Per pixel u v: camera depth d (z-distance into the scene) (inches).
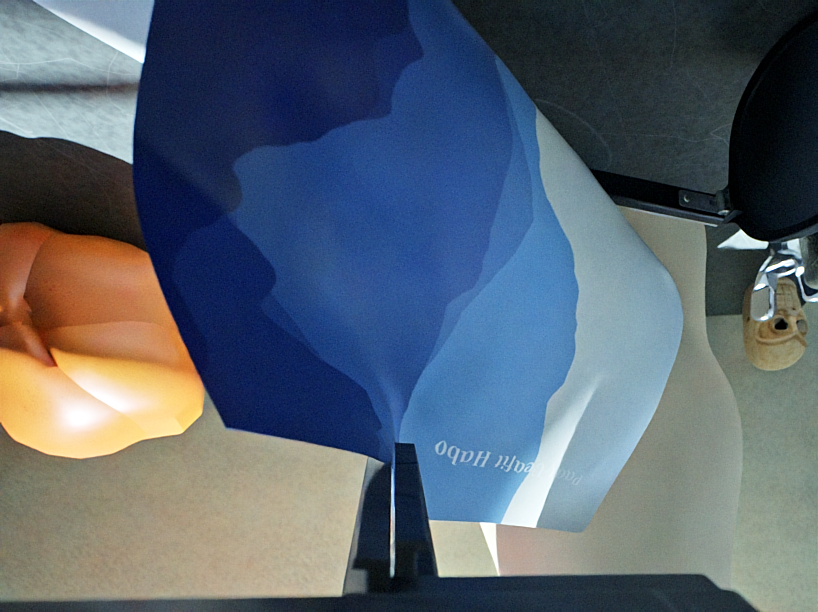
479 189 6.23
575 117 8.64
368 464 5.76
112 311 8.86
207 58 4.90
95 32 6.64
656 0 7.09
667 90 8.36
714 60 7.97
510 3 6.93
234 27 4.87
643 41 7.59
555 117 8.60
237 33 4.90
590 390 8.08
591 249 7.15
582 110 8.53
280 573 15.13
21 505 14.52
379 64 5.41
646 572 9.69
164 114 4.88
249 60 5.03
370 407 6.18
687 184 10.30
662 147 9.40
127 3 6.06
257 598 3.36
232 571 14.99
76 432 9.34
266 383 5.07
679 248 10.47
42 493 14.60
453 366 7.11
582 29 7.34
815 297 11.11
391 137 5.75
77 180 8.77
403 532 4.22
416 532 4.25
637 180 8.04
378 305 6.53
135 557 14.74
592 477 9.02
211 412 15.23
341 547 15.36
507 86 6.12
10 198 8.96
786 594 16.72
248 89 5.13
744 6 7.28
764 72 7.97
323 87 5.34
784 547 16.82
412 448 6.49
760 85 8.07
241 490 15.17
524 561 10.13
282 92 5.25
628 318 7.85
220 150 5.21
